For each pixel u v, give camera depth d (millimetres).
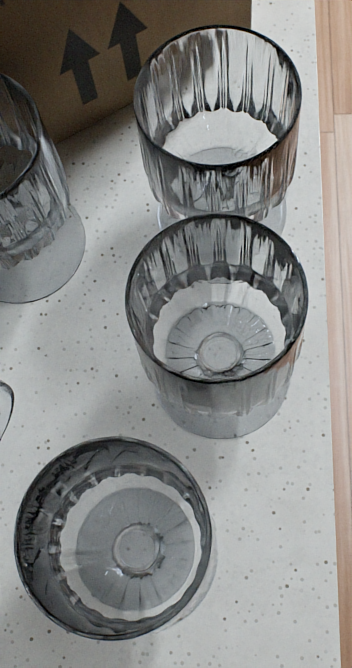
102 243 496
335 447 1306
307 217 490
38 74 453
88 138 520
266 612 422
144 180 507
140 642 422
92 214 502
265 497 441
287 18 537
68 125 506
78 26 437
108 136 519
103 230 498
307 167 501
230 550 433
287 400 456
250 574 429
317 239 485
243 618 422
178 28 483
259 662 415
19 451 459
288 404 456
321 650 414
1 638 428
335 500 1280
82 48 454
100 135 520
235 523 437
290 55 527
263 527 436
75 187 509
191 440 453
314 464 444
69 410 464
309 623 419
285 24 535
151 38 478
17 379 473
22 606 433
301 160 503
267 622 421
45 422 463
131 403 463
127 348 473
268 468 445
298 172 500
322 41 1548
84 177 511
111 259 492
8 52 426
